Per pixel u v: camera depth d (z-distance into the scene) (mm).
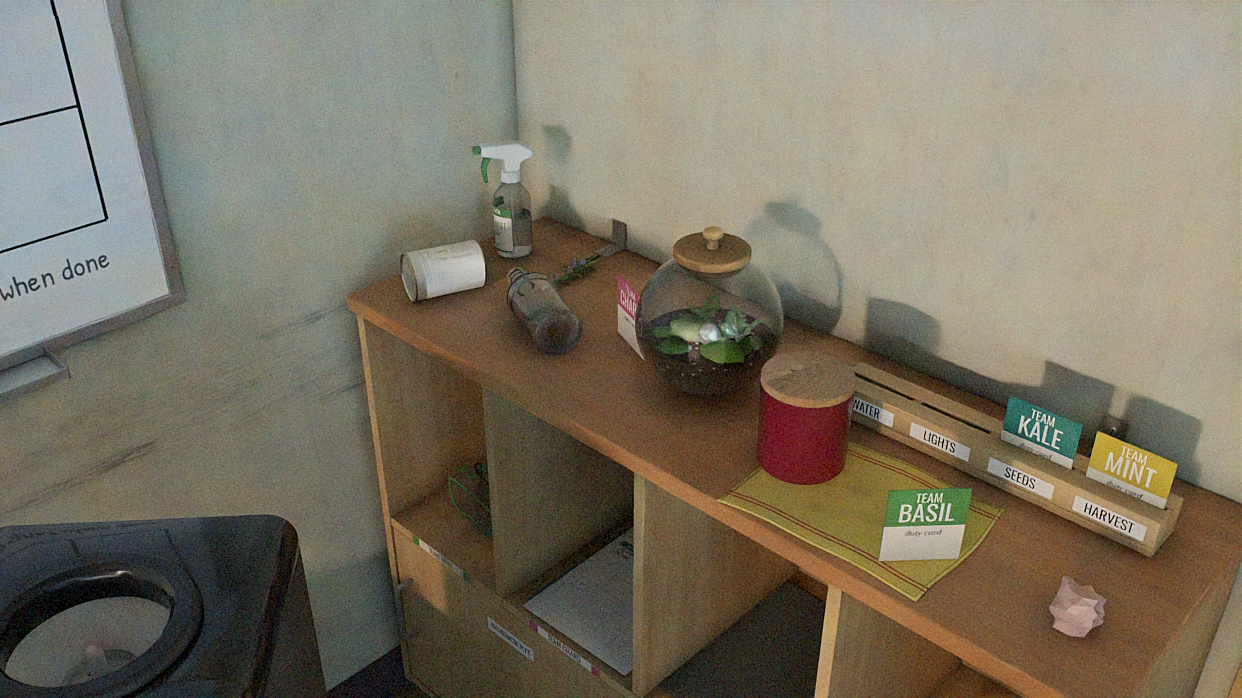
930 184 1462
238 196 1645
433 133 1863
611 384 1551
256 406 1801
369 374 1841
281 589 1120
